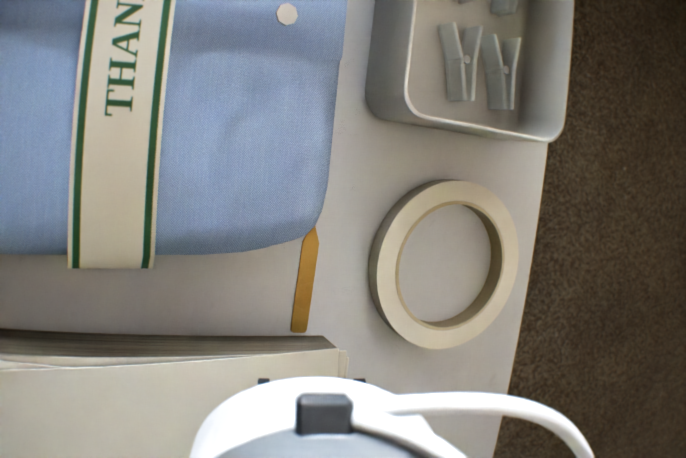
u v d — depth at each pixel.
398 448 0.112
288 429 0.115
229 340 0.305
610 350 1.228
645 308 1.261
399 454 0.110
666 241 1.257
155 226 0.240
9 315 0.262
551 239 1.090
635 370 1.288
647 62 1.143
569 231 1.108
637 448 1.367
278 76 0.256
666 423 1.411
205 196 0.250
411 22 0.273
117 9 0.214
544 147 0.382
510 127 0.360
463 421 0.392
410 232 0.335
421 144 0.343
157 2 0.221
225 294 0.309
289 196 0.269
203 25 0.235
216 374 0.271
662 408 1.383
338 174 0.324
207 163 0.248
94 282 0.279
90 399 0.247
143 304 0.291
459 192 0.345
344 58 0.314
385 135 0.332
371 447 0.110
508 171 0.372
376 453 0.108
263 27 0.247
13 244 0.215
